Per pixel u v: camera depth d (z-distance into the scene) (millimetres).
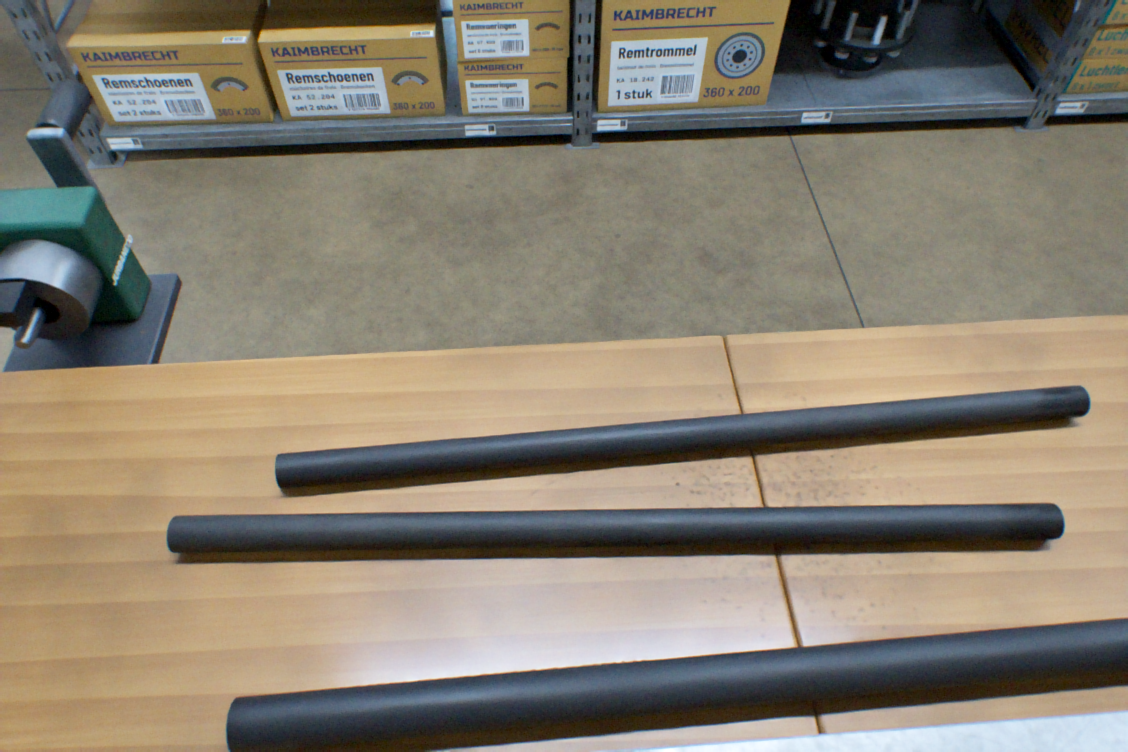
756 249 1854
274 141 1994
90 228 517
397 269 1806
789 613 412
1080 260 1841
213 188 1967
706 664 373
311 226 1888
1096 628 385
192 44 1810
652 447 455
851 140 2102
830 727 378
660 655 398
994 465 466
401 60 1875
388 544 419
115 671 391
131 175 1994
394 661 395
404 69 1894
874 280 1797
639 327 1709
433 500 449
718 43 1892
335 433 475
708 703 368
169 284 602
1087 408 473
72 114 548
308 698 363
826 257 1840
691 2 1805
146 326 577
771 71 1964
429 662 395
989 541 437
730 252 1847
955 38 2237
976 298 1767
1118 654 378
